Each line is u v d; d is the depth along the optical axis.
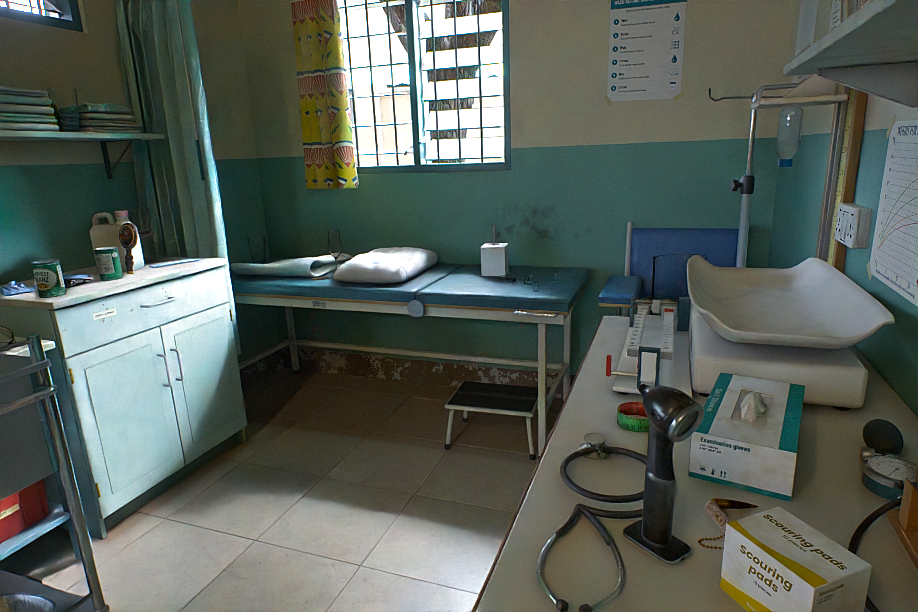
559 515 0.700
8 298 1.784
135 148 2.448
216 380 2.371
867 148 1.243
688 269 1.238
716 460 0.745
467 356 2.926
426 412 2.820
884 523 0.663
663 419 0.575
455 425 2.673
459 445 2.488
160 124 2.361
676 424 0.564
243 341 3.154
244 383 3.180
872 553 0.616
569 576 0.599
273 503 2.119
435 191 2.865
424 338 3.107
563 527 0.663
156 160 2.412
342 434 2.628
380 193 2.973
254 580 1.733
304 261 2.631
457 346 3.049
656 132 2.446
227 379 2.430
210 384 2.341
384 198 2.972
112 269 1.998
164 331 2.115
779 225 2.217
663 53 2.358
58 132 1.916
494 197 2.767
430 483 2.209
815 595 0.474
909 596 0.556
